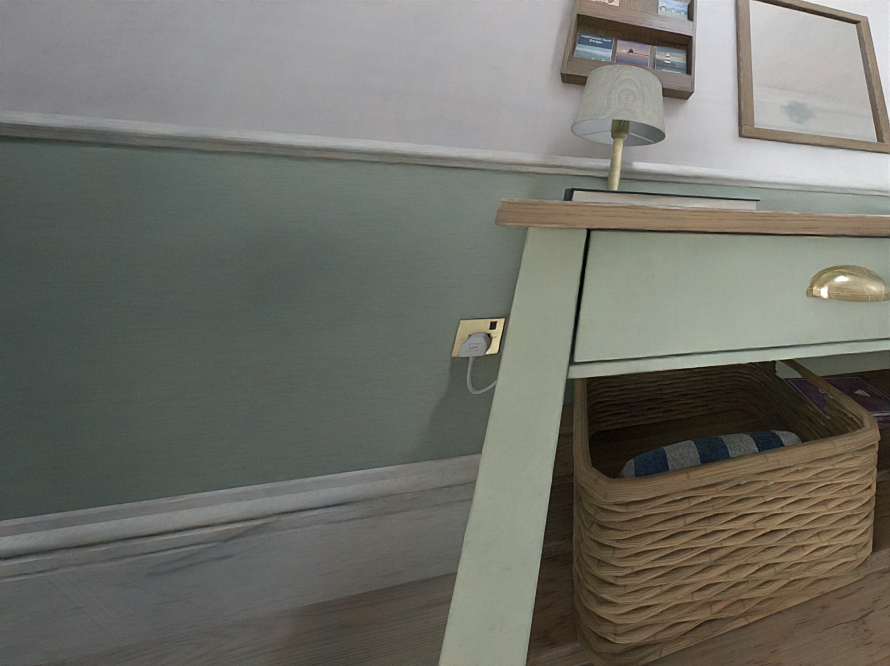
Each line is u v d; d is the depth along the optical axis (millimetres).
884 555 312
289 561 430
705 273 259
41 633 366
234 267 519
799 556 271
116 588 388
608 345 224
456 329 572
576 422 317
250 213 546
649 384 507
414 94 679
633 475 316
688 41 893
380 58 684
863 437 311
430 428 521
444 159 640
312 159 594
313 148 582
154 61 576
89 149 517
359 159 608
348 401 506
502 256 628
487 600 168
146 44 581
